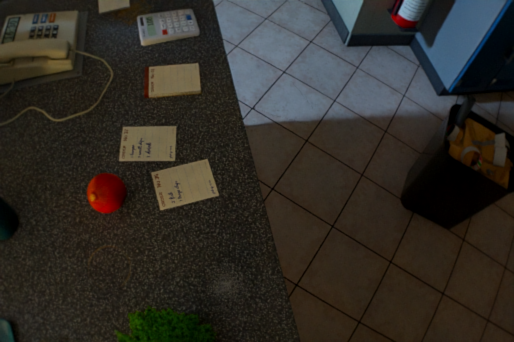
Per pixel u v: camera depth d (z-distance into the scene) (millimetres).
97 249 660
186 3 999
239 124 828
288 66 2111
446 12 1920
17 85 804
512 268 1683
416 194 1640
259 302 656
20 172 706
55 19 873
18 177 700
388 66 2224
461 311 1553
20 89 803
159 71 858
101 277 637
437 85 2148
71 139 759
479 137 1427
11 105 779
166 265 666
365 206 1760
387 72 2197
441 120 2080
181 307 634
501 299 1595
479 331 1508
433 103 2134
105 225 684
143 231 690
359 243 1670
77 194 705
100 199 637
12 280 599
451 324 1519
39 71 807
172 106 829
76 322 588
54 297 602
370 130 1971
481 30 1687
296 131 1909
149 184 736
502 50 1778
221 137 807
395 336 1477
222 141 803
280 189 1749
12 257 620
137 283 642
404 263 1645
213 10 995
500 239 1758
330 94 2051
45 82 819
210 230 709
